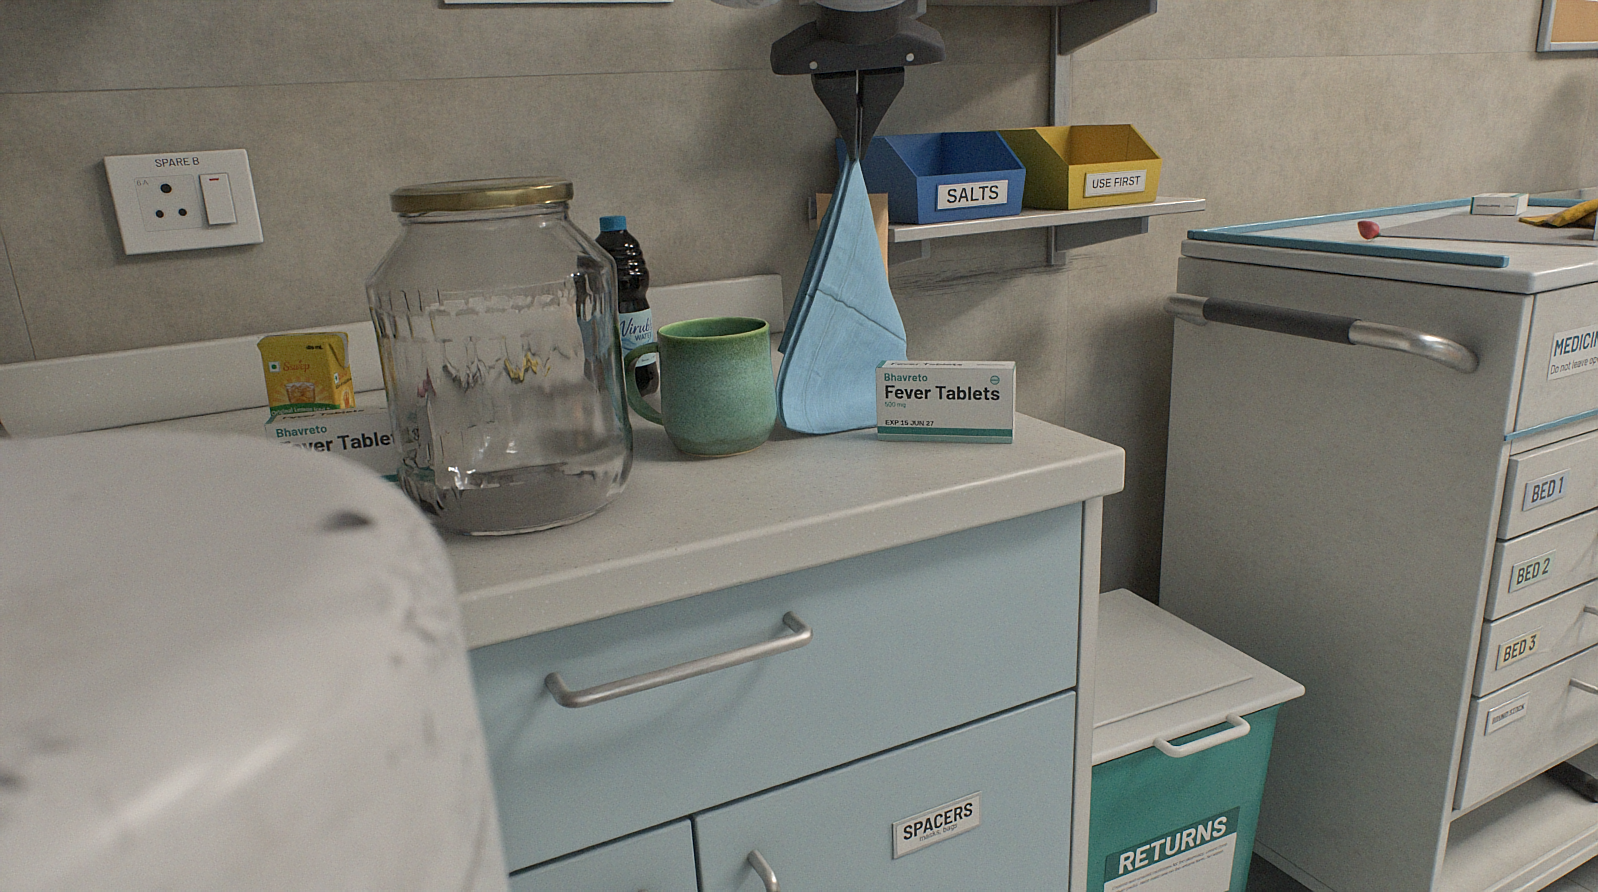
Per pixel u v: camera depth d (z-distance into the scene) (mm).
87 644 98
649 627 675
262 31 994
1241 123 1565
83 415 989
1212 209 1582
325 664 101
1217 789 1204
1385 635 1265
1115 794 1135
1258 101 1570
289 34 1005
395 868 105
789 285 1304
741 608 701
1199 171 1552
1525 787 1587
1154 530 1696
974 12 1323
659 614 675
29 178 943
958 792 832
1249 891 1622
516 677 643
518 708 648
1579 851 1448
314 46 1016
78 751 81
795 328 870
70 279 975
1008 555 793
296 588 108
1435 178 1791
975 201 1159
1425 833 1264
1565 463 1156
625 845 707
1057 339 1511
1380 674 1280
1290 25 1561
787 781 754
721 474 780
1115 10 1277
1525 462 1117
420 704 112
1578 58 1884
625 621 666
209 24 974
